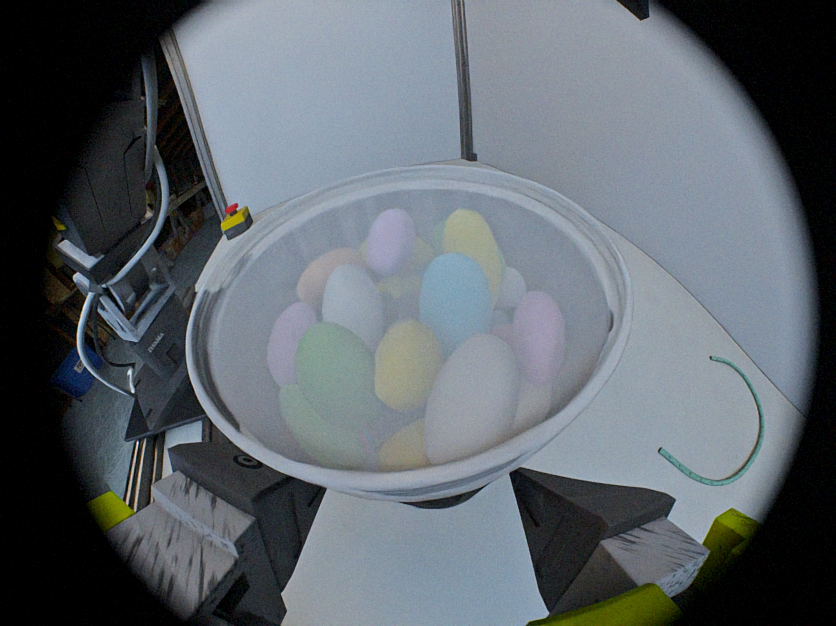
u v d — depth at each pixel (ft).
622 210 1.139
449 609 0.276
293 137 1.649
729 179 0.427
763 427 0.310
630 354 0.677
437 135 2.175
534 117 1.391
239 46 0.780
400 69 1.529
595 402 0.591
